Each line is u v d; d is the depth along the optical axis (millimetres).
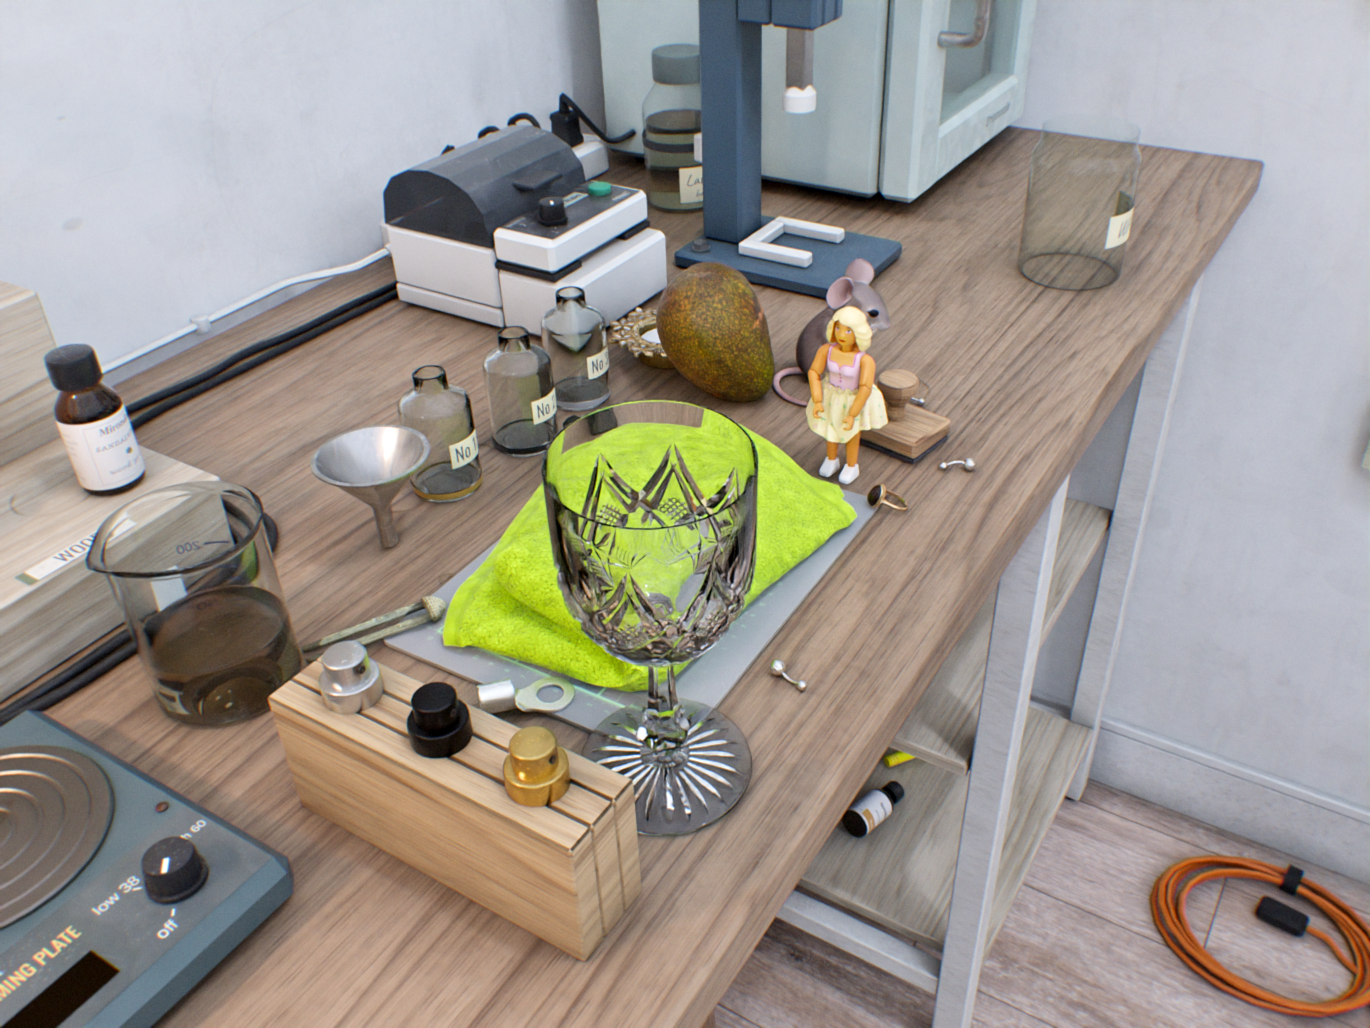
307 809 526
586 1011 442
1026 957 1478
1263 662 1485
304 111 958
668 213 1110
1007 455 748
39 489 655
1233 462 1376
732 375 782
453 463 707
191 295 917
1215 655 1516
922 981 1327
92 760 514
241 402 834
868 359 682
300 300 973
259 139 929
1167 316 940
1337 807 1517
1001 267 986
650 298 956
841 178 1093
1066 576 1343
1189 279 982
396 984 454
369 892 489
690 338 771
